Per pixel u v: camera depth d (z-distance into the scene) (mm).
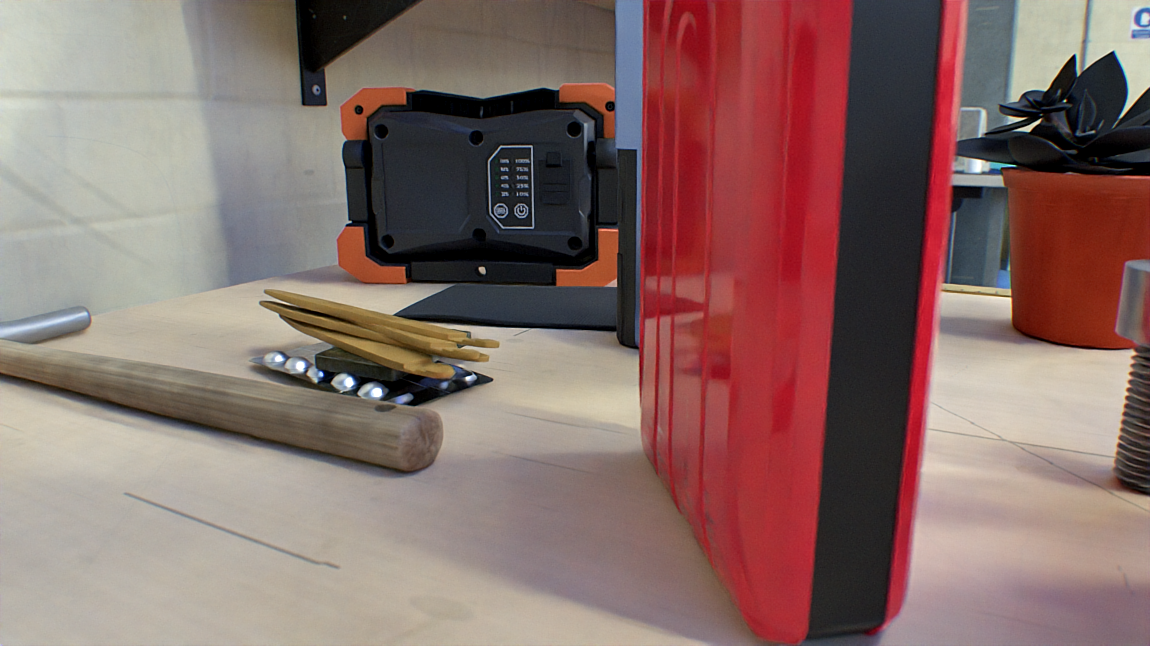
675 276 200
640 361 241
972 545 201
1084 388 320
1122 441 231
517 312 449
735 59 150
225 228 586
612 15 1079
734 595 167
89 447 267
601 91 511
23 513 220
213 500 229
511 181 517
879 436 147
